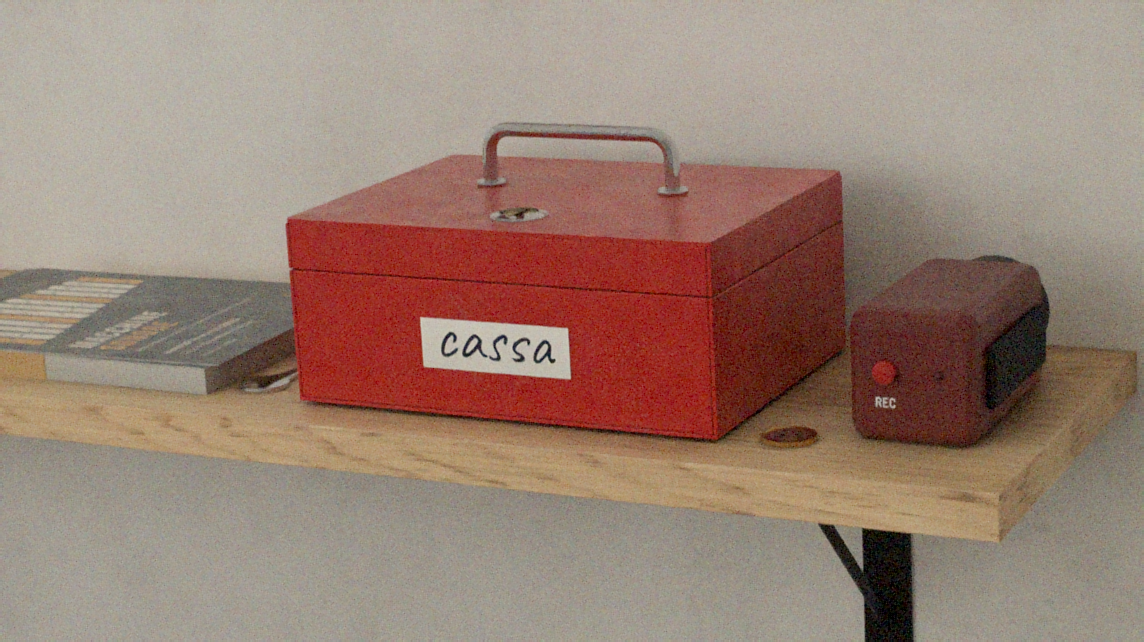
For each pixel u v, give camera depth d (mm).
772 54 1135
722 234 979
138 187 1315
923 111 1109
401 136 1234
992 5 1083
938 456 958
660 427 996
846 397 1043
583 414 1011
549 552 1257
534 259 1003
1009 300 990
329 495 1310
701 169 1114
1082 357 1086
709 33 1146
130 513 1374
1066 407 1013
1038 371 1033
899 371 966
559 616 1265
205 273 1310
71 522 1395
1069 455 999
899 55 1107
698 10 1145
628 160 1181
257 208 1284
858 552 1179
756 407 1022
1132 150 1071
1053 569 1137
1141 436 1102
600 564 1246
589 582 1251
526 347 1014
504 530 1266
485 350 1024
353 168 1252
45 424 1108
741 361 1003
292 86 1255
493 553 1273
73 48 1311
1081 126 1079
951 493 919
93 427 1096
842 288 1106
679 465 968
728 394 993
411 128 1230
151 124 1301
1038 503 1132
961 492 918
